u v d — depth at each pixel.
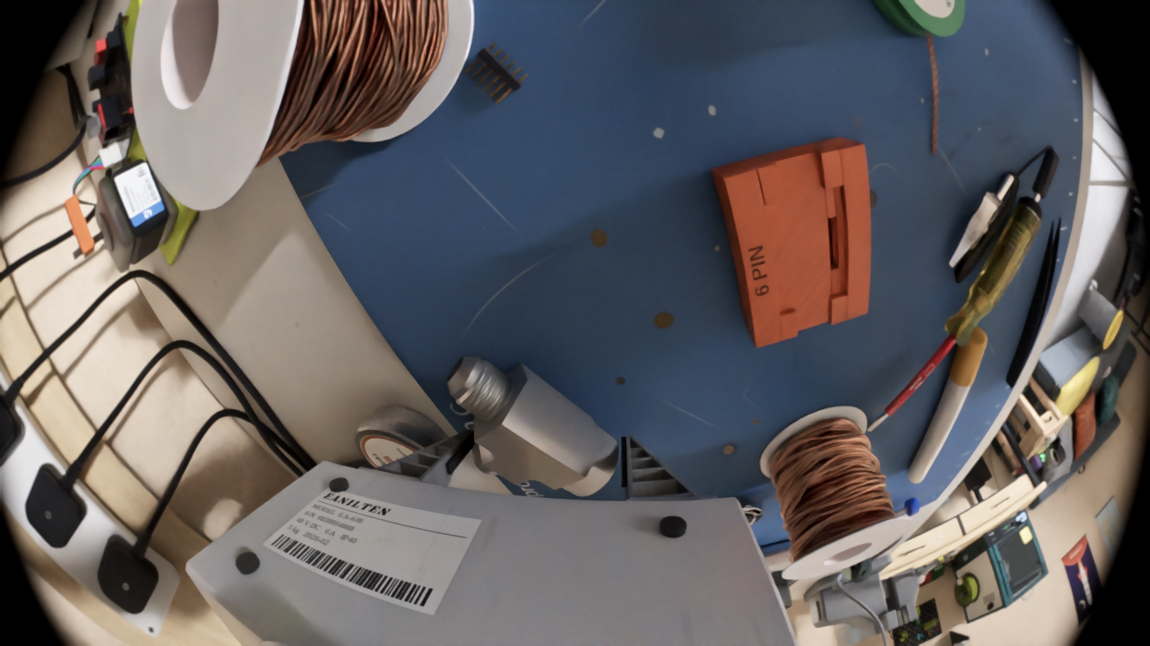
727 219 0.088
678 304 0.112
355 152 0.089
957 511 1.170
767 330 0.098
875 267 0.090
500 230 0.103
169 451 0.169
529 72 0.074
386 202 0.100
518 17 0.064
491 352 0.134
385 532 0.064
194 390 0.212
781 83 0.065
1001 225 0.061
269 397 0.194
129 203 0.063
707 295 0.108
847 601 0.303
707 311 0.112
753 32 0.058
